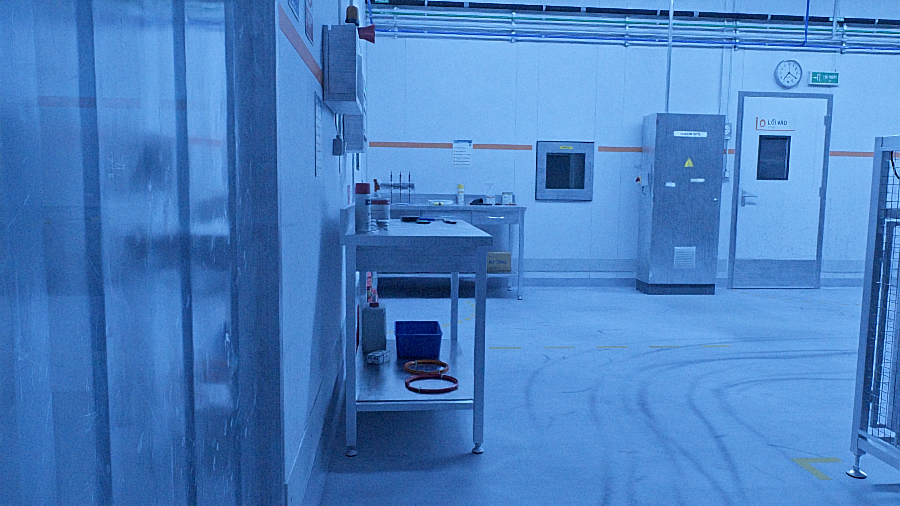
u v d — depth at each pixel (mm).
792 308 6248
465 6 6747
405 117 6896
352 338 2669
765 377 3949
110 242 2906
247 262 1585
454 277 3817
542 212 7135
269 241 1585
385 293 6753
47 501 2303
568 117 7053
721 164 6818
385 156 6919
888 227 2485
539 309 6007
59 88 3476
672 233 6847
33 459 2645
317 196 2450
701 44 7102
